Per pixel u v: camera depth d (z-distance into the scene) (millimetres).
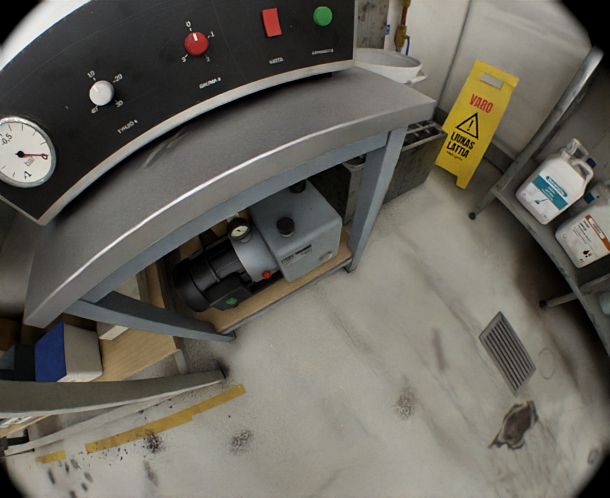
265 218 436
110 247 141
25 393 96
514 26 372
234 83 175
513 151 800
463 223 798
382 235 810
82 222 162
